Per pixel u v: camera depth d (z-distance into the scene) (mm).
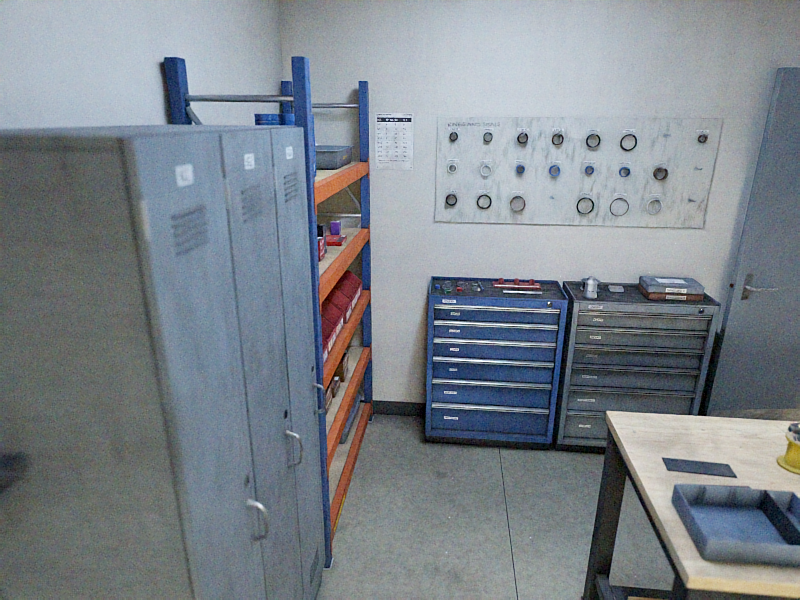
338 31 2704
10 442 966
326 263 2214
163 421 916
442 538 2405
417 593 2127
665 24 2547
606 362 2824
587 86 2668
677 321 2712
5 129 1020
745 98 2614
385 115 2808
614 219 2855
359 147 2880
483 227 2952
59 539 1032
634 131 2703
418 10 2635
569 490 2720
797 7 2470
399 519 2516
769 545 1198
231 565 1186
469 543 2378
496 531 2448
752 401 2964
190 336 957
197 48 1879
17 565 1067
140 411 914
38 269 845
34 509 1013
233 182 1117
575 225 2897
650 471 1537
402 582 2176
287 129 1457
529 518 2529
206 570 1060
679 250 2883
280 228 1430
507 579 2194
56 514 1011
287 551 1613
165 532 998
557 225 2907
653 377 2824
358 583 2170
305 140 1670
